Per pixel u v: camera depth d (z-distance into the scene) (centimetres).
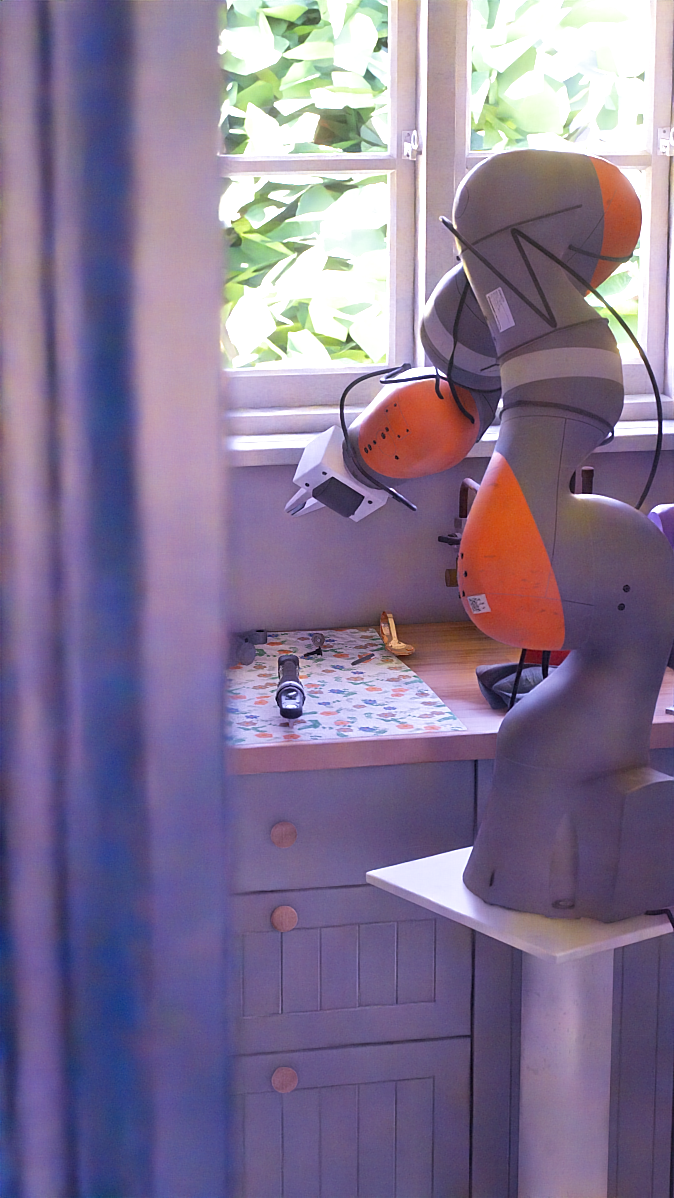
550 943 292.7
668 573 299.3
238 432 389.3
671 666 369.7
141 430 56.6
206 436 56.9
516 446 300.5
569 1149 313.9
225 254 56.1
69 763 57.3
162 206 55.6
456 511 392.7
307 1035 348.1
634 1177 362.9
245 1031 346.2
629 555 296.3
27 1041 59.0
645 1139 362.0
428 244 389.1
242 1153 350.0
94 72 54.1
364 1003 348.8
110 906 58.1
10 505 56.2
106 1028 58.8
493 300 305.2
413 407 333.5
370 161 390.0
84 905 58.0
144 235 55.7
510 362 304.9
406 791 343.5
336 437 352.8
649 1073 359.9
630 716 300.6
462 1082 354.3
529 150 307.6
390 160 390.6
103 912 58.1
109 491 56.1
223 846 59.0
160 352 56.3
